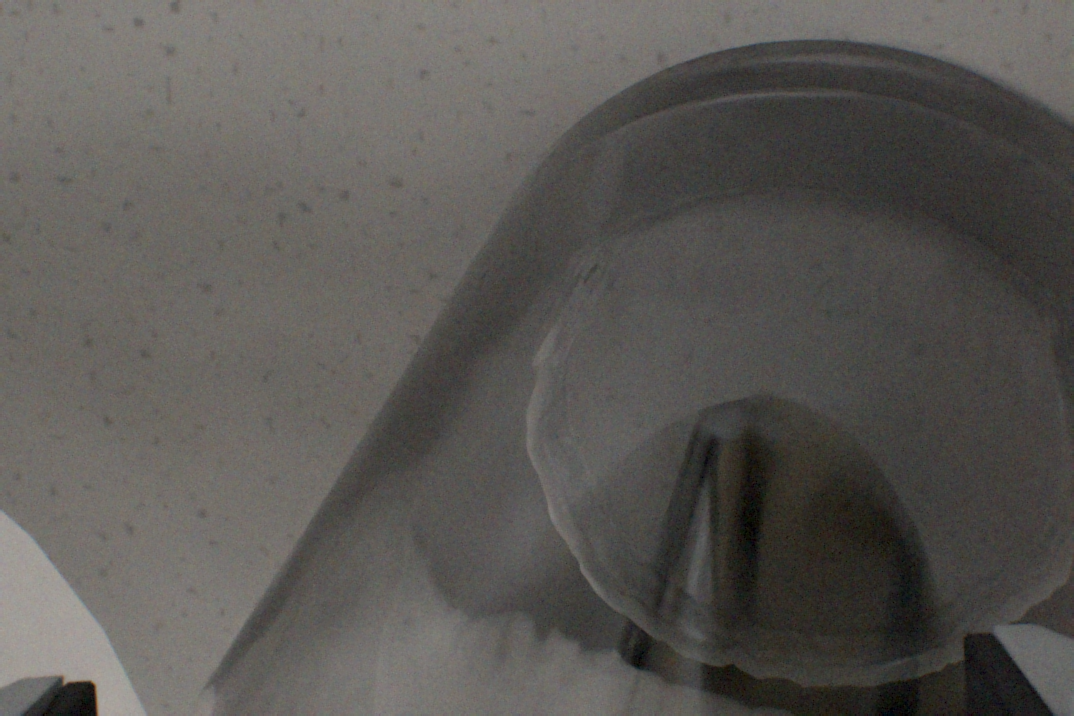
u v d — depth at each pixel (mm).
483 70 318
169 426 349
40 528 361
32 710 137
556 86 317
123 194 336
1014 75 305
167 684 368
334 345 339
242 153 330
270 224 333
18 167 337
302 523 352
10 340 348
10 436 355
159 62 327
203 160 331
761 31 309
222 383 345
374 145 326
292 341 340
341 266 334
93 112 331
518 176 324
